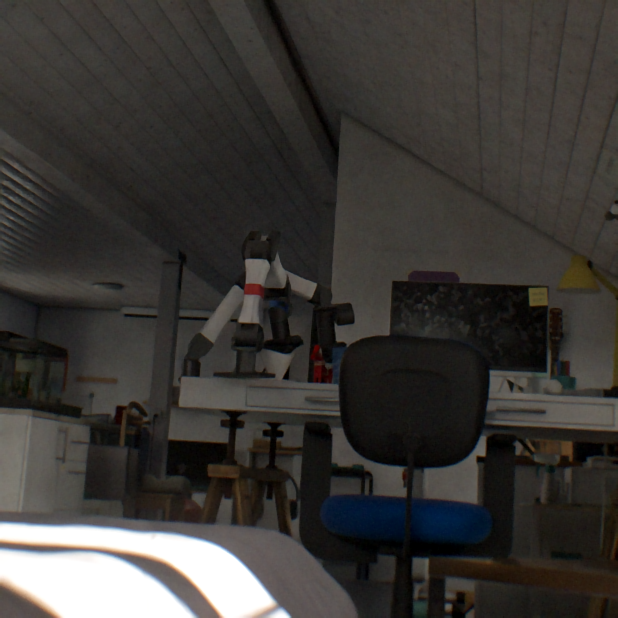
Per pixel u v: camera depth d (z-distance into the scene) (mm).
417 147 7815
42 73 6574
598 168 5843
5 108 6632
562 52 4754
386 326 7826
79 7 6119
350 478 7632
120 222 8824
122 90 7199
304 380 13791
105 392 14058
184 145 8425
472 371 3666
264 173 9709
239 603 1544
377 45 6242
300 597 1893
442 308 4570
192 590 1399
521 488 5038
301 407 3861
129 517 8140
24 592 984
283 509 4427
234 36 6667
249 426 13750
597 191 6218
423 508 3661
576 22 4402
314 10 6365
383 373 3668
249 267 3928
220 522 13122
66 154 7575
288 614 1735
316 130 8658
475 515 3680
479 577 2674
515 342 4488
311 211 11281
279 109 7914
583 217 6865
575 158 5930
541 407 3730
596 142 5510
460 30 5251
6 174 8030
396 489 7580
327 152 9226
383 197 8027
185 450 13604
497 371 4471
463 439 3640
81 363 14175
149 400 10097
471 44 5330
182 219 9844
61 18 6139
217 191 9599
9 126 6691
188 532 1936
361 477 7108
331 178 9594
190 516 12017
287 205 10775
